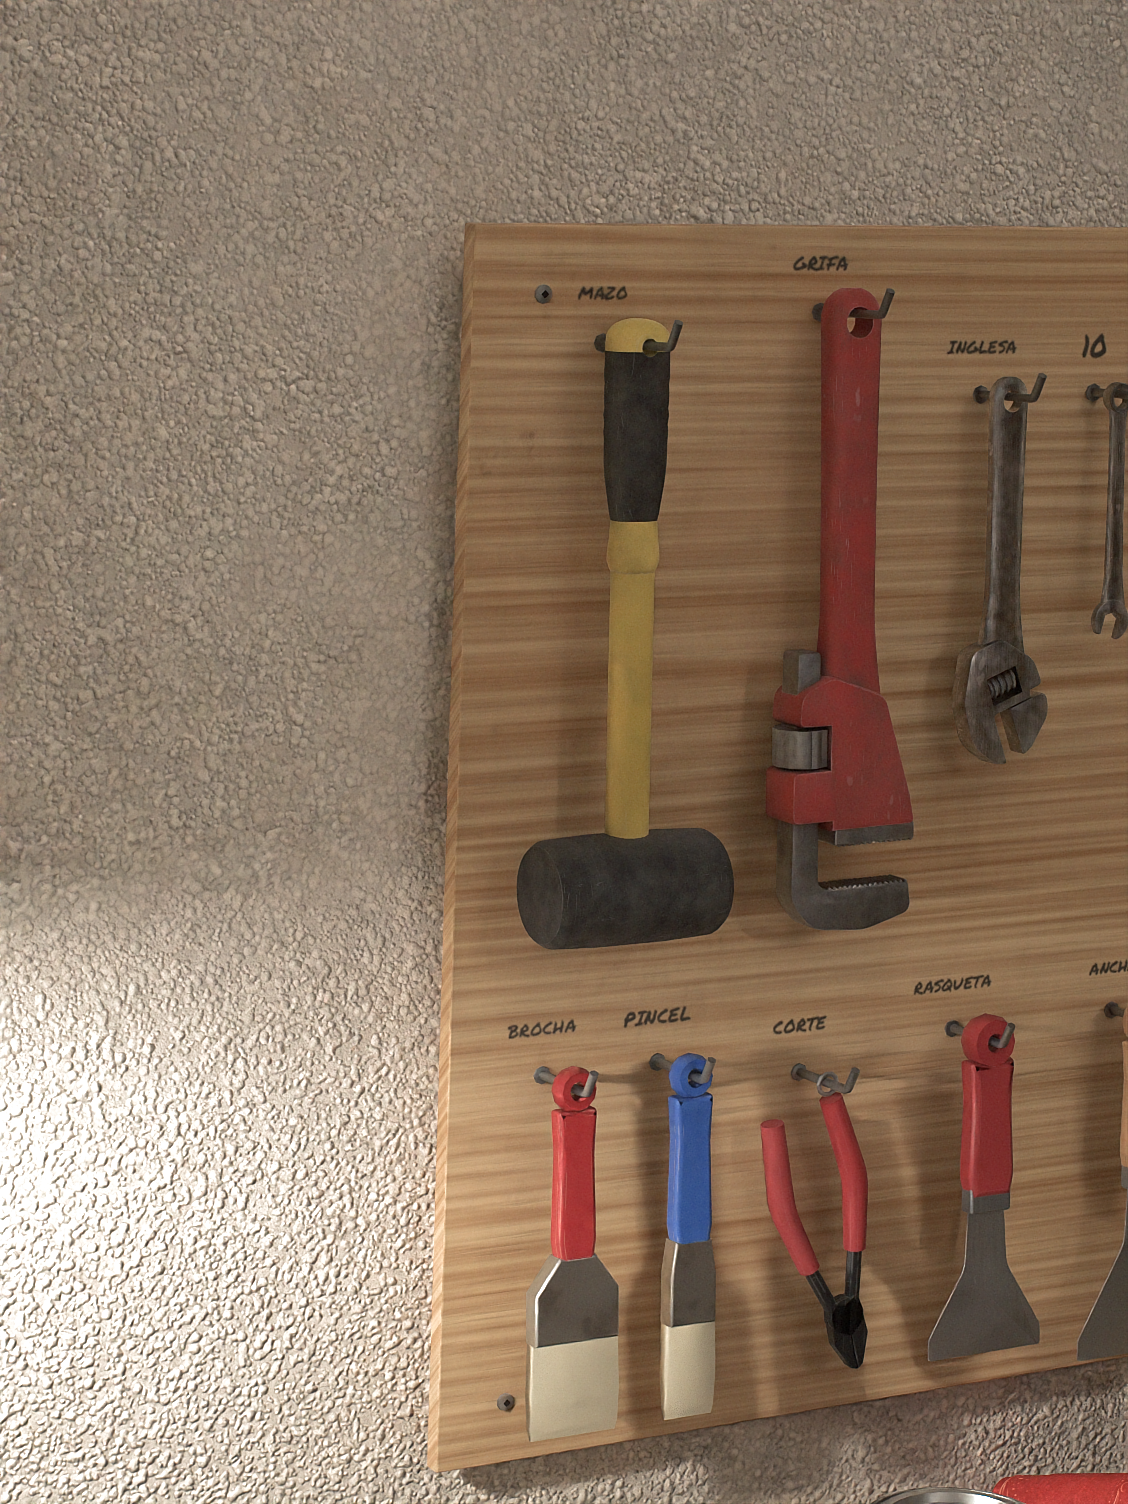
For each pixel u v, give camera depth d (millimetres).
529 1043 1987
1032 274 2048
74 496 1841
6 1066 1880
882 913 2014
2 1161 1888
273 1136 1959
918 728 2067
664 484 1963
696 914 1933
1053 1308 2189
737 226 1955
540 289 1905
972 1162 2081
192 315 1853
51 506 1836
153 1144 1927
